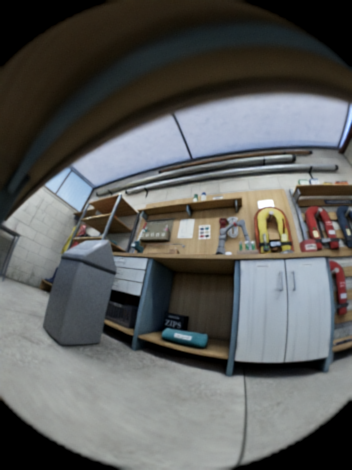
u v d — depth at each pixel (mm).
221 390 520
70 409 207
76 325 778
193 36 62
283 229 1339
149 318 1210
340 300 844
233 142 2196
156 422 271
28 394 153
